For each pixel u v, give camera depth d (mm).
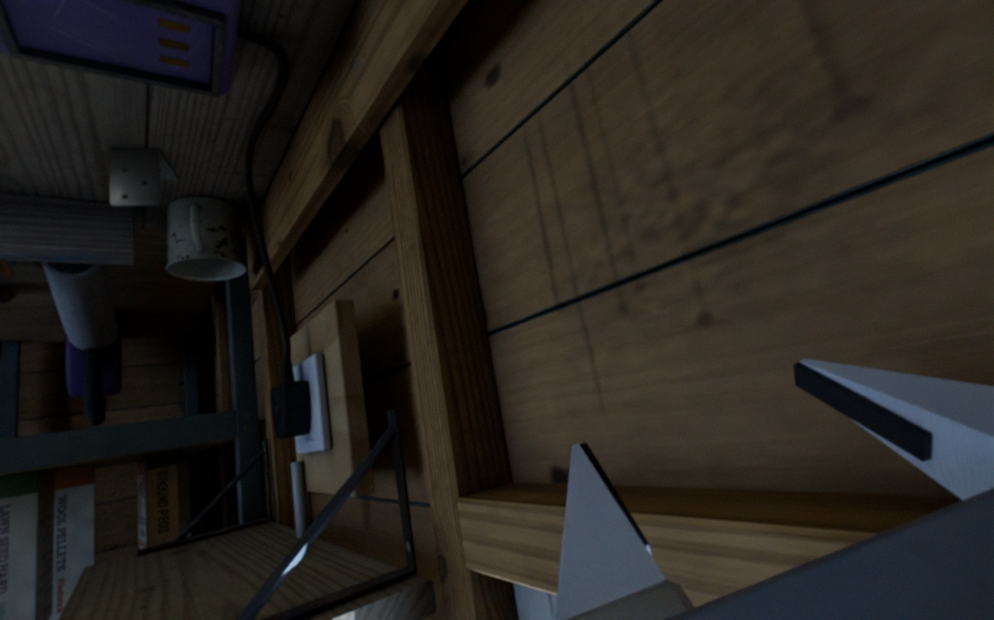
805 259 173
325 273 604
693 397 209
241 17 337
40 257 511
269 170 529
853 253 162
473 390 309
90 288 703
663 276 220
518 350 303
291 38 362
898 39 152
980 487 82
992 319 136
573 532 87
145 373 1372
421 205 324
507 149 310
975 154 138
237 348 713
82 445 584
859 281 161
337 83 378
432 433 304
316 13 344
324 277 607
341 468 385
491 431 309
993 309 136
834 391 106
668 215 218
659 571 73
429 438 307
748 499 176
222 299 1084
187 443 647
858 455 161
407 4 282
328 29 360
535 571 227
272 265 594
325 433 399
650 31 224
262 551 466
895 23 152
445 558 293
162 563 491
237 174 527
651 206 225
